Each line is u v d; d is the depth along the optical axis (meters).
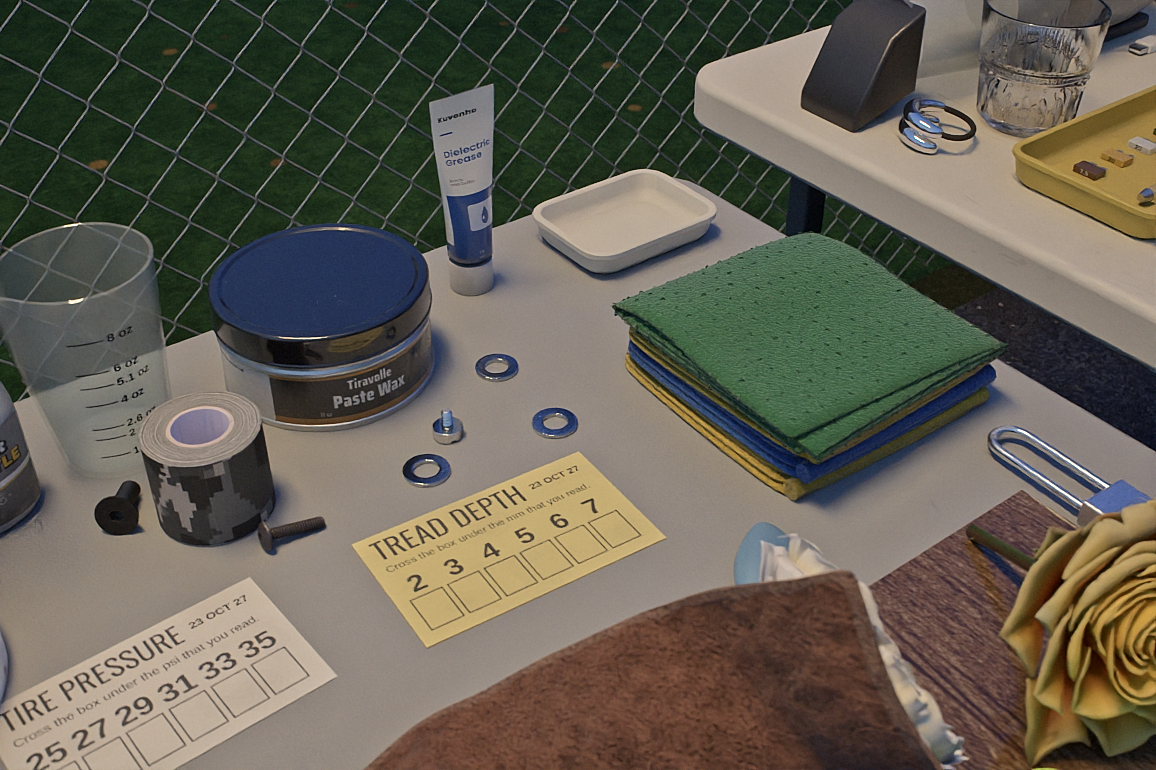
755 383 0.646
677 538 0.620
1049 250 0.834
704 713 0.463
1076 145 0.939
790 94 1.023
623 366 0.731
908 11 0.954
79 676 0.549
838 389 0.642
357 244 0.723
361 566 0.604
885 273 0.730
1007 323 2.094
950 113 0.967
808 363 0.659
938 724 0.439
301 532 0.618
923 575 0.598
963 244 0.881
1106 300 0.802
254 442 0.601
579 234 0.839
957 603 0.584
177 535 0.613
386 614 0.580
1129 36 1.127
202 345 0.746
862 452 0.648
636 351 0.712
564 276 0.806
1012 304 2.138
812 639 0.438
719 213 0.870
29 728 0.527
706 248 0.834
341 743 0.524
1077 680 0.488
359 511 0.634
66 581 0.595
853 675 0.429
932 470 0.660
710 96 1.037
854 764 0.444
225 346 0.679
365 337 0.658
